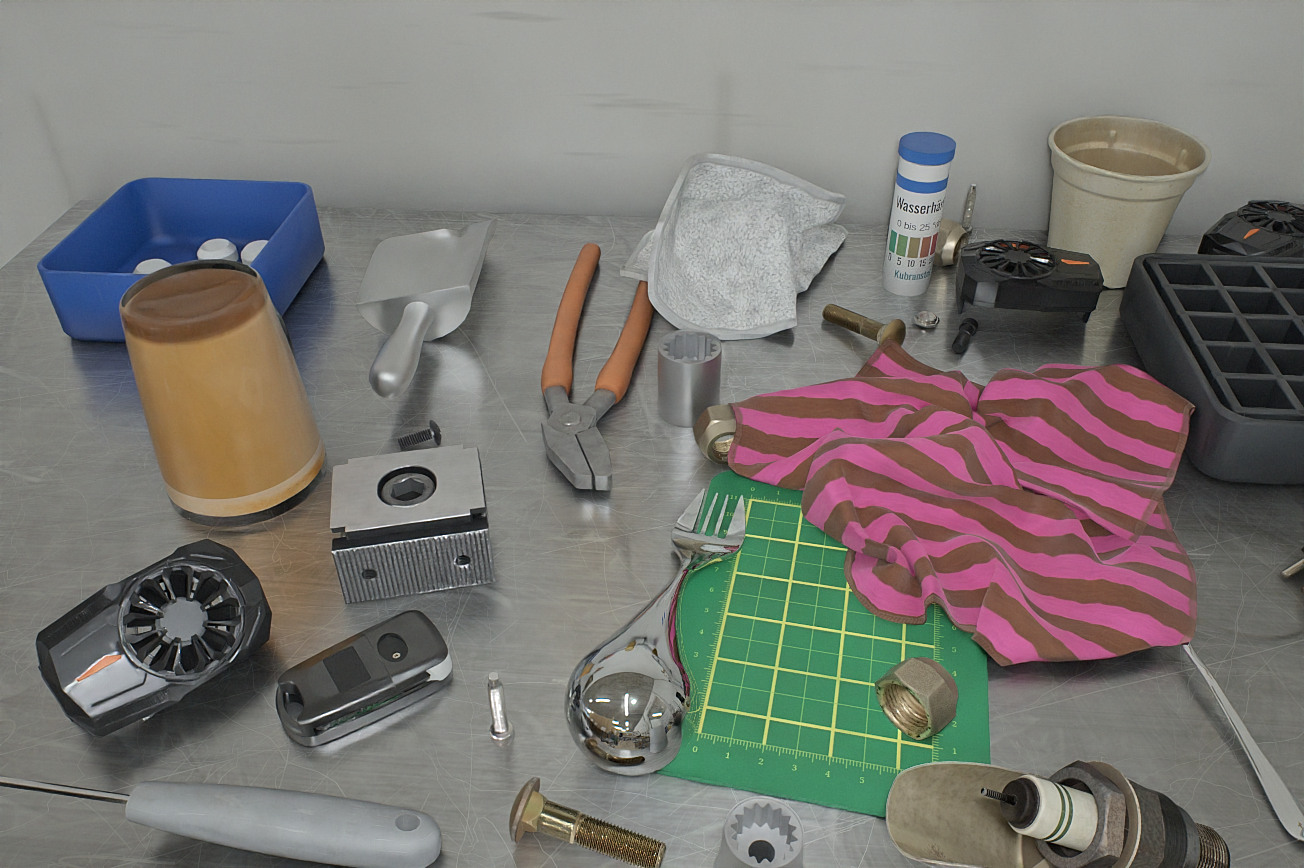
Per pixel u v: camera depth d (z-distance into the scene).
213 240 0.707
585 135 0.751
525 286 0.692
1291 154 0.713
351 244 0.740
